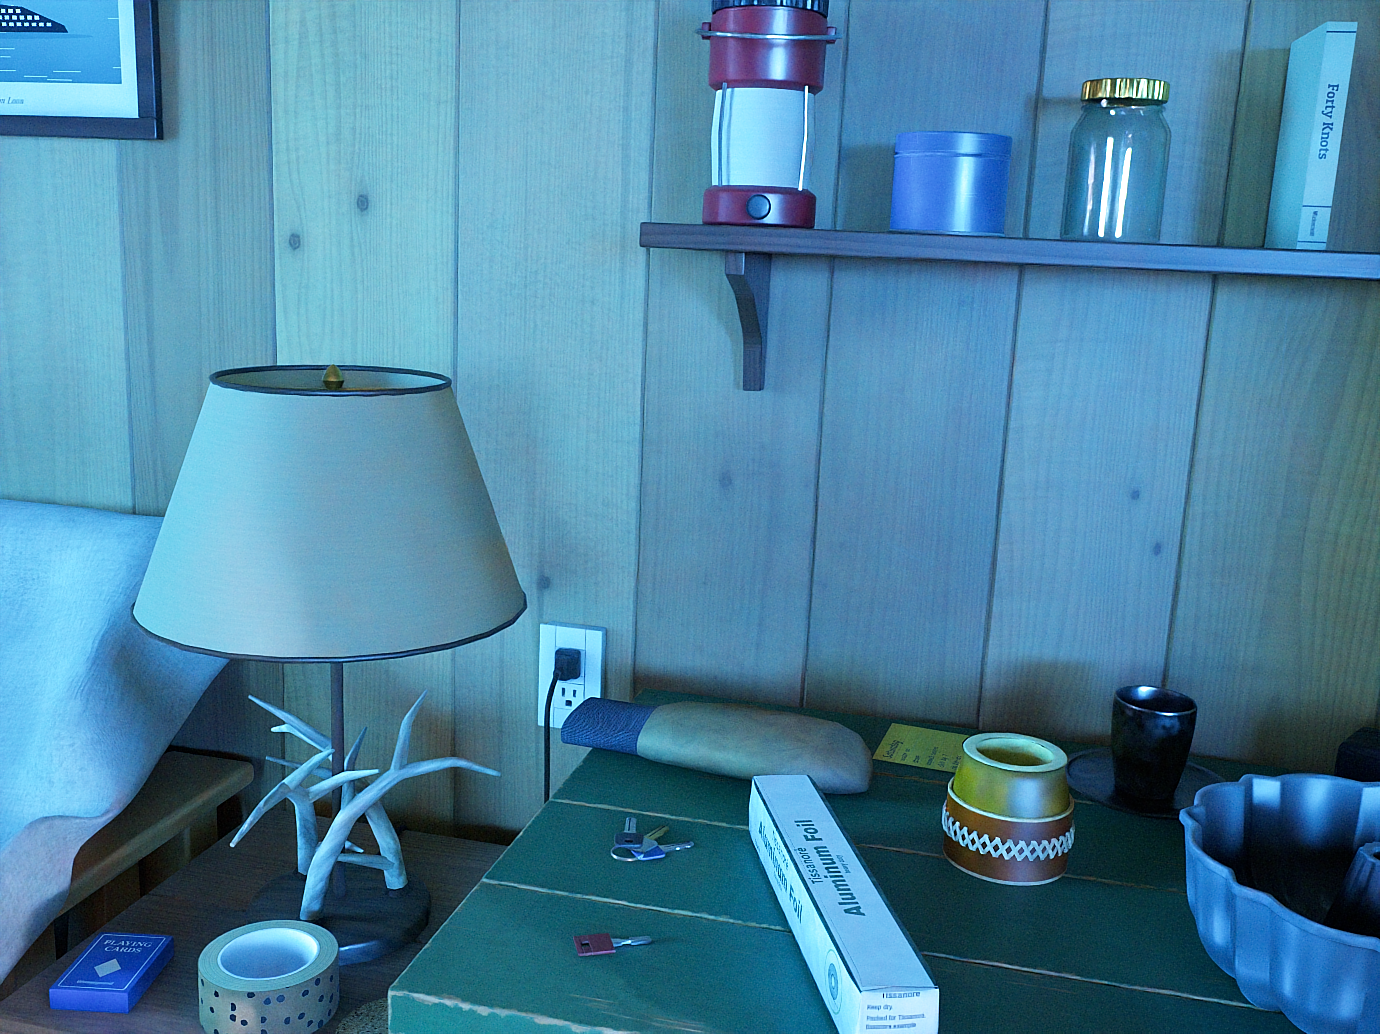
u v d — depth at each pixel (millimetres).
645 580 1382
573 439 1372
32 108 1442
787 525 1334
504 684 1446
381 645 1029
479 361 1380
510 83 1315
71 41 1415
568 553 1398
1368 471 1193
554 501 1390
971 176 1107
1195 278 1197
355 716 1500
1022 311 1239
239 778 1484
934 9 1206
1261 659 1247
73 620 1363
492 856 1377
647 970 848
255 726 1535
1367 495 1197
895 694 1341
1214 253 1032
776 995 826
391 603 1037
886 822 1082
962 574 1300
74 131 1427
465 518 1103
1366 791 952
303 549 1022
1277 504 1217
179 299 1451
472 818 1489
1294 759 1257
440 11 1318
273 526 1024
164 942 1150
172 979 1129
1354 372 1180
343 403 1041
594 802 1096
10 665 1389
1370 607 1215
